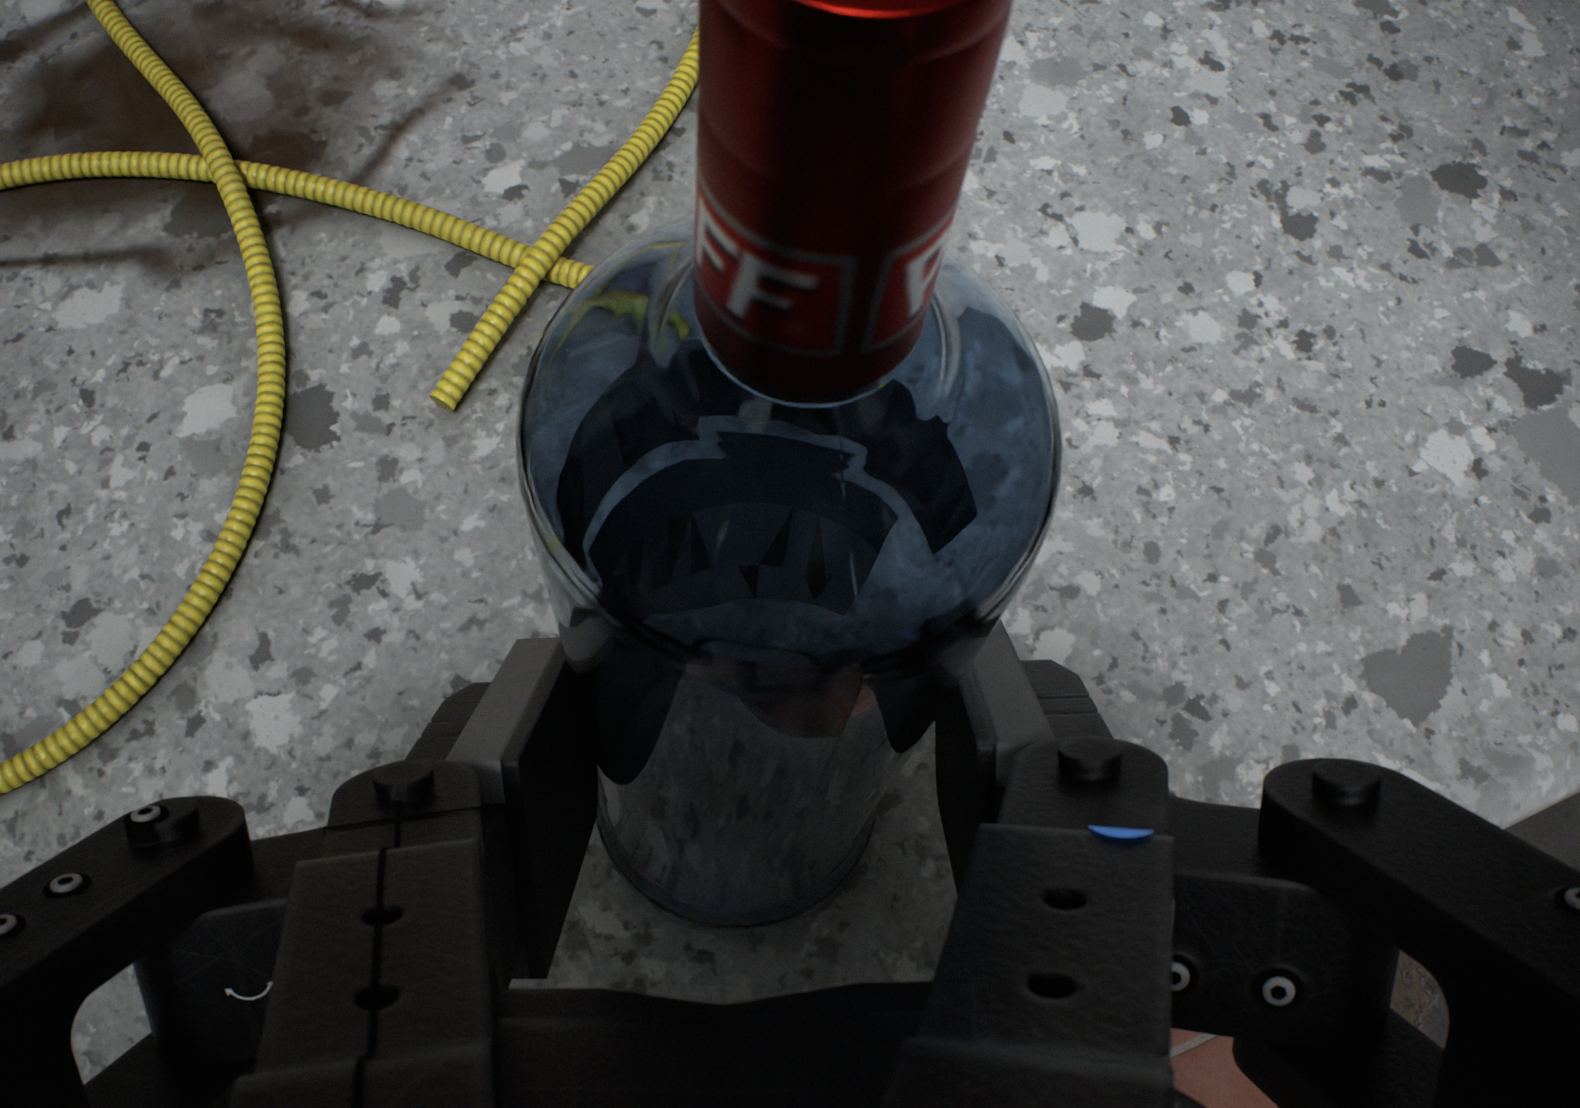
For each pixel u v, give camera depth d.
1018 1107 0.055
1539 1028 0.072
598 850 0.199
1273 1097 0.099
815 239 0.066
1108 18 0.251
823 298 0.071
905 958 0.194
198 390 0.225
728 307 0.075
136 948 0.095
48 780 0.203
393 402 0.223
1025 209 0.236
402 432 0.222
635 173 0.238
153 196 0.237
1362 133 0.242
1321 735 0.204
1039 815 0.096
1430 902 0.080
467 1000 0.070
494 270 0.232
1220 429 0.221
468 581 0.213
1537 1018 0.072
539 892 0.122
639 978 0.194
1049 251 0.233
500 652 0.209
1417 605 0.211
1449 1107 0.080
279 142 0.241
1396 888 0.083
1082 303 0.229
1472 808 0.201
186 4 0.253
